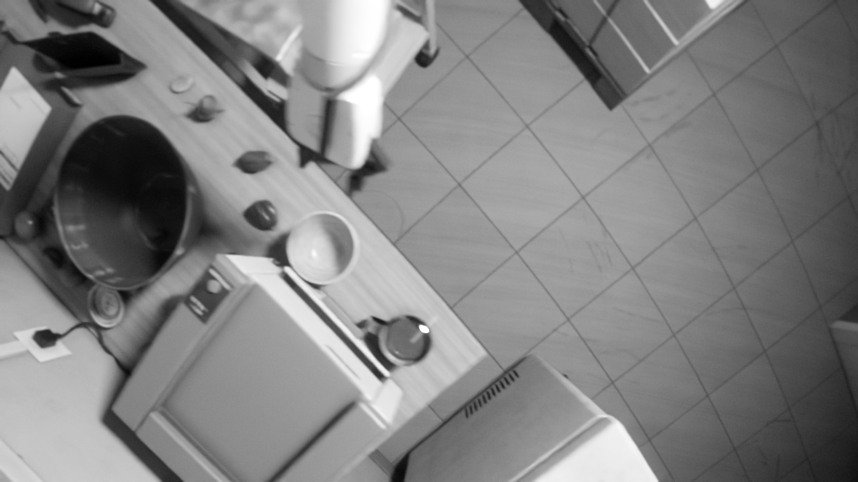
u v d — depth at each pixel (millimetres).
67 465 612
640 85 1006
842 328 1266
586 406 868
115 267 669
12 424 561
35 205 689
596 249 1327
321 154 429
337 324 713
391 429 876
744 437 1575
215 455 706
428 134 1202
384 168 437
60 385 680
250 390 650
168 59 572
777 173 1129
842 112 999
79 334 785
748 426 1553
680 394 1525
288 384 643
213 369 638
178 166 641
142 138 570
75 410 682
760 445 1583
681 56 1009
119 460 710
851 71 933
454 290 1432
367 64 307
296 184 674
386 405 692
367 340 779
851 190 1108
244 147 646
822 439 1541
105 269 652
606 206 1259
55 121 585
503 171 1240
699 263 1305
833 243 1200
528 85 1107
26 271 739
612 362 1498
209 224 710
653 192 1219
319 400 651
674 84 1053
